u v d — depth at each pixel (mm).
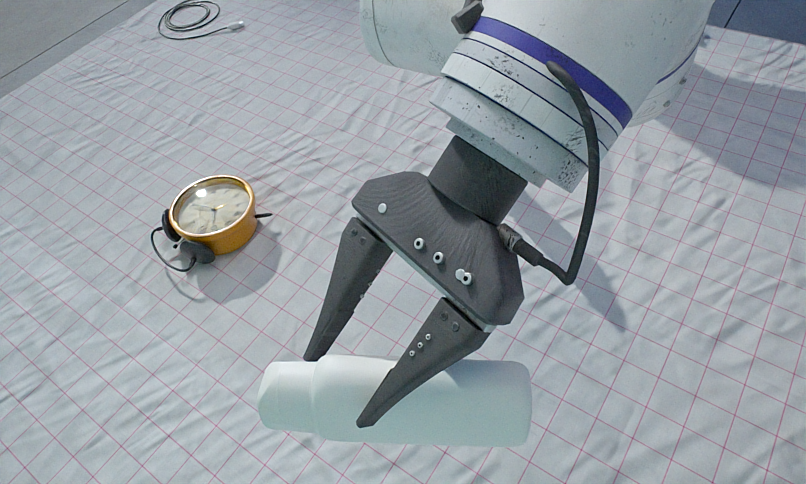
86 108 1059
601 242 727
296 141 925
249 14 1214
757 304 646
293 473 587
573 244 730
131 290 767
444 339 295
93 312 751
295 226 806
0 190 935
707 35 980
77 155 971
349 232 346
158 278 775
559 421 588
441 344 296
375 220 329
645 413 583
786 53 924
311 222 808
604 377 613
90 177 929
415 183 318
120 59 1158
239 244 783
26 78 2612
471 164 291
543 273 707
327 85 1014
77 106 1067
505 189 293
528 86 256
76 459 623
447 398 328
